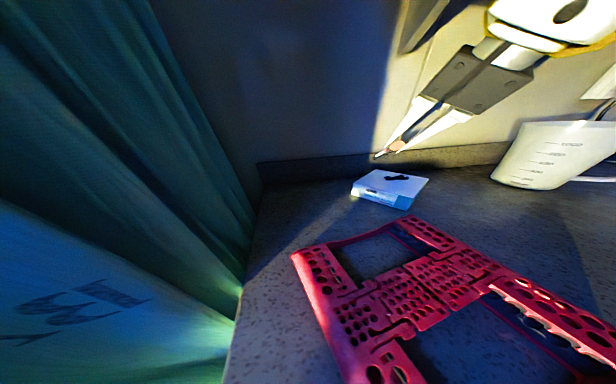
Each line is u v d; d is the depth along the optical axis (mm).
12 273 66
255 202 469
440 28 250
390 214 274
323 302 134
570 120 397
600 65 315
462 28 253
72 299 84
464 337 128
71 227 107
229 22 220
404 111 334
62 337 96
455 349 122
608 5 91
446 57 277
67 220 103
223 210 254
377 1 223
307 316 147
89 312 93
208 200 231
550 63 303
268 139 342
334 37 243
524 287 135
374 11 229
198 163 193
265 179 397
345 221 265
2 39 75
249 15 218
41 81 86
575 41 107
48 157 77
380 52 262
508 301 134
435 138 388
